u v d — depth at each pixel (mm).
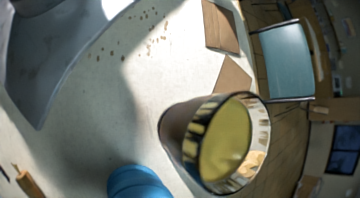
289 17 1404
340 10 1333
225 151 115
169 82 181
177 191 178
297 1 2345
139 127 161
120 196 93
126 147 151
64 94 118
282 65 495
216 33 219
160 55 177
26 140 81
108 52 146
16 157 62
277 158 1810
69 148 116
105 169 136
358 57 1230
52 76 100
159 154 170
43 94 94
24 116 76
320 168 2358
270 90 561
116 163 143
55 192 91
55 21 96
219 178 112
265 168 1615
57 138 109
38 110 89
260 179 1567
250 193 1466
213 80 215
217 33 220
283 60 487
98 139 136
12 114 70
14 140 66
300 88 442
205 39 210
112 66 148
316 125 2783
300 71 432
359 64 1239
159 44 176
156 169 166
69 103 121
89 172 125
